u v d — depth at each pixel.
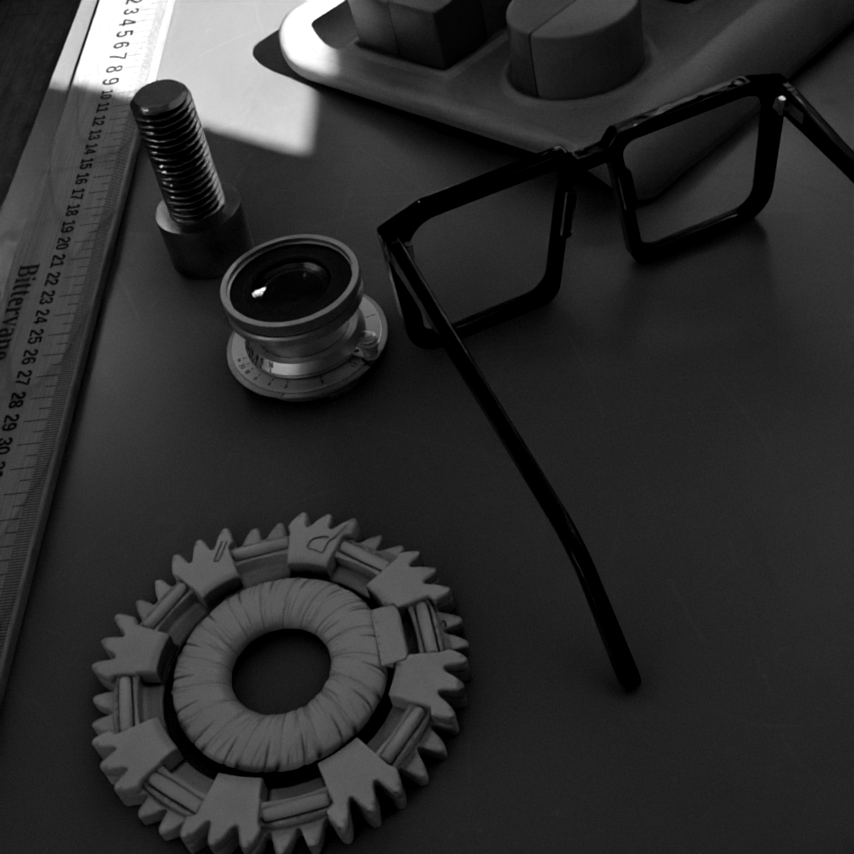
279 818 0.281
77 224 0.453
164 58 0.539
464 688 0.295
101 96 0.513
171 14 0.563
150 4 0.565
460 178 0.449
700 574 0.318
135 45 0.540
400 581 0.318
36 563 0.350
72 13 2.332
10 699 0.320
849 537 0.319
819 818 0.270
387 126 0.479
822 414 0.349
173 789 0.287
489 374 0.378
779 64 0.453
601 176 0.417
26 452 0.375
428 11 0.461
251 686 0.313
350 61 0.498
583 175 0.440
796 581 0.312
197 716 0.299
